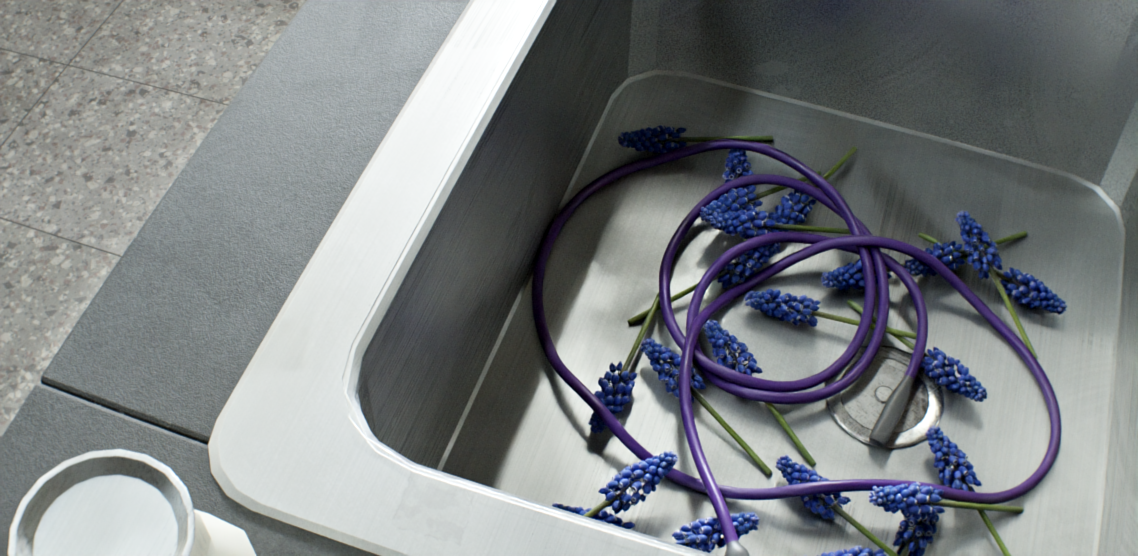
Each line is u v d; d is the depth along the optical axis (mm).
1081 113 773
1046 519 651
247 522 459
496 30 630
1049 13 729
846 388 694
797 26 802
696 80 858
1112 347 723
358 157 576
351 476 470
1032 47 751
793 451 677
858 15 780
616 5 788
